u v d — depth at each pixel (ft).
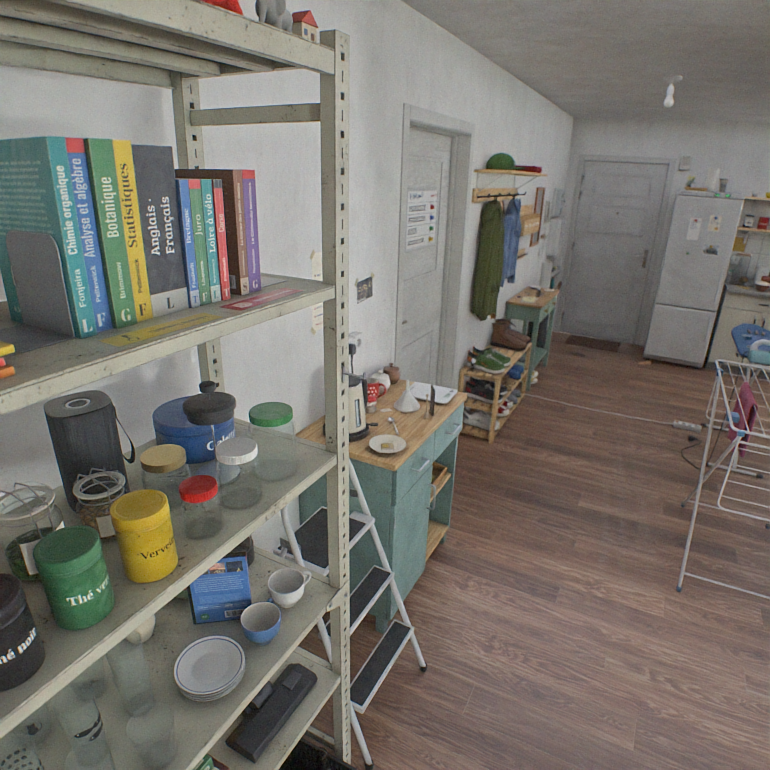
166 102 3.999
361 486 6.365
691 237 16.330
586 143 18.750
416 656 6.805
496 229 11.383
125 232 2.210
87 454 2.833
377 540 6.063
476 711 6.083
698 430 13.204
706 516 9.835
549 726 5.909
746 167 16.705
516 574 8.301
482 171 10.373
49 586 2.091
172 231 2.434
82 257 2.041
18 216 2.051
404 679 6.474
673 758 5.527
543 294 15.867
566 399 14.985
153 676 3.363
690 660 6.766
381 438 6.466
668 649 6.941
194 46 2.418
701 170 17.350
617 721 5.962
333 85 2.818
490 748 5.659
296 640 3.720
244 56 2.708
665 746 5.661
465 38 8.519
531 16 7.134
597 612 7.571
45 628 2.185
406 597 7.786
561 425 13.397
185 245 2.499
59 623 2.181
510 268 13.090
